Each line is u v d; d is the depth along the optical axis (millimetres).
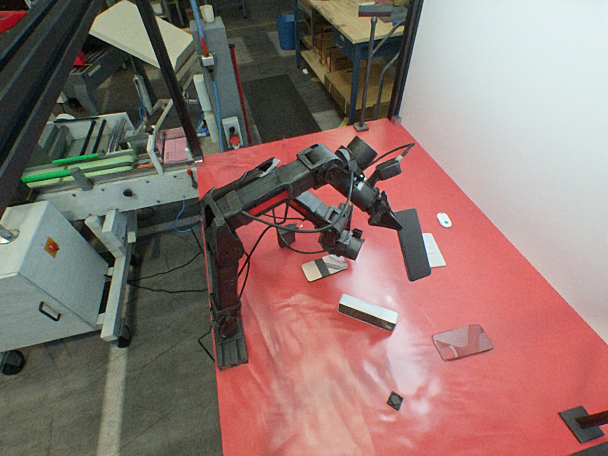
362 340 884
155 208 2501
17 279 1222
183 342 1779
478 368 820
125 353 1760
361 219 1176
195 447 1457
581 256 849
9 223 1384
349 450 724
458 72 1118
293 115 3279
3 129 220
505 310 916
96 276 1733
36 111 263
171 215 2439
